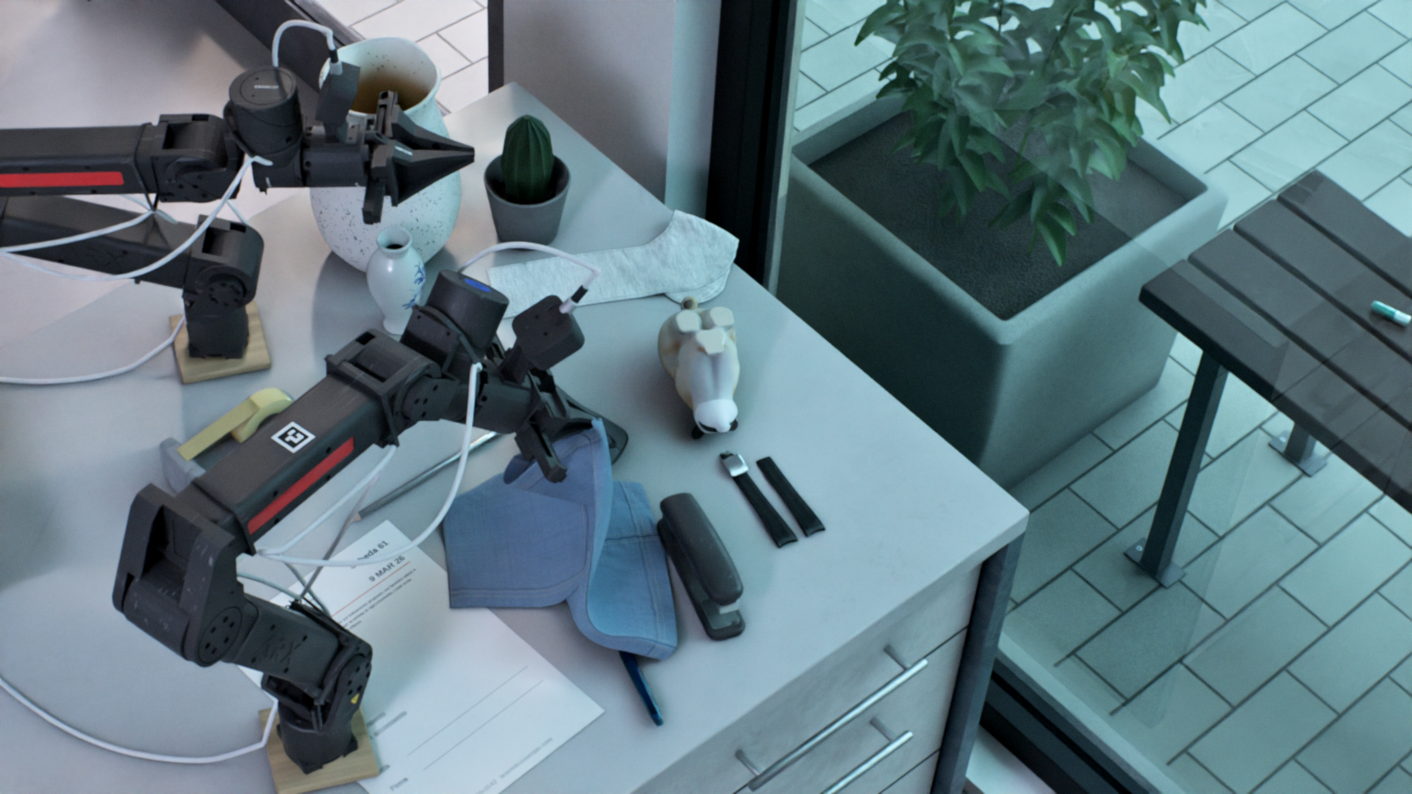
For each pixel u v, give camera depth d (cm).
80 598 222.2
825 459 237.9
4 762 209.6
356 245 245.0
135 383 240.3
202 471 226.1
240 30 391.4
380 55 242.6
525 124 245.3
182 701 215.1
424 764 212.0
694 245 256.2
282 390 235.9
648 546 228.9
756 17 262.1
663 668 220.3
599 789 211.3
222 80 382.9
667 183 279.1
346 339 245.7
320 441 183.5
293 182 223.9
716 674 220.1
